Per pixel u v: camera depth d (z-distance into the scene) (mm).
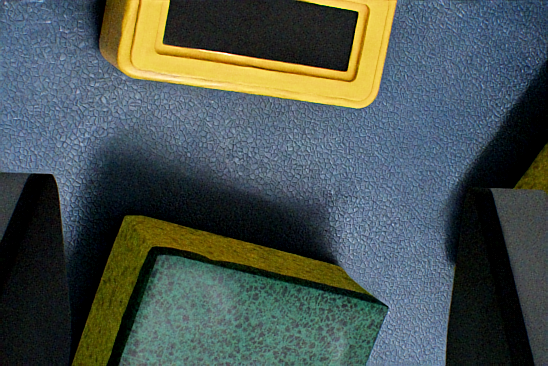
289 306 280
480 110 325
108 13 268
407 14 307
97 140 283
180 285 266
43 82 274
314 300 283
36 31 270
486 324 86
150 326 266
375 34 278
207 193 299
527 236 89
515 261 86
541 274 84
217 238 294
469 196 97
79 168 284
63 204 285
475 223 94
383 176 318
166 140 291
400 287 331
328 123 307
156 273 263
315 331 286
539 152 332
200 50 264
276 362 284
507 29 321
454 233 333
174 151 292
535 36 325
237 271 272
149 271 263
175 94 288
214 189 300
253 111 297
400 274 330
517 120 331
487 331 86
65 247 288
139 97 285
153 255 264
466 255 98
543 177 324
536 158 331
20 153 277
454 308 104
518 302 81
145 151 289
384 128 314
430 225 329
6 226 89
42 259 95
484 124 326
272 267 287
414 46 310
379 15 277
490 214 92
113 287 279
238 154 299
